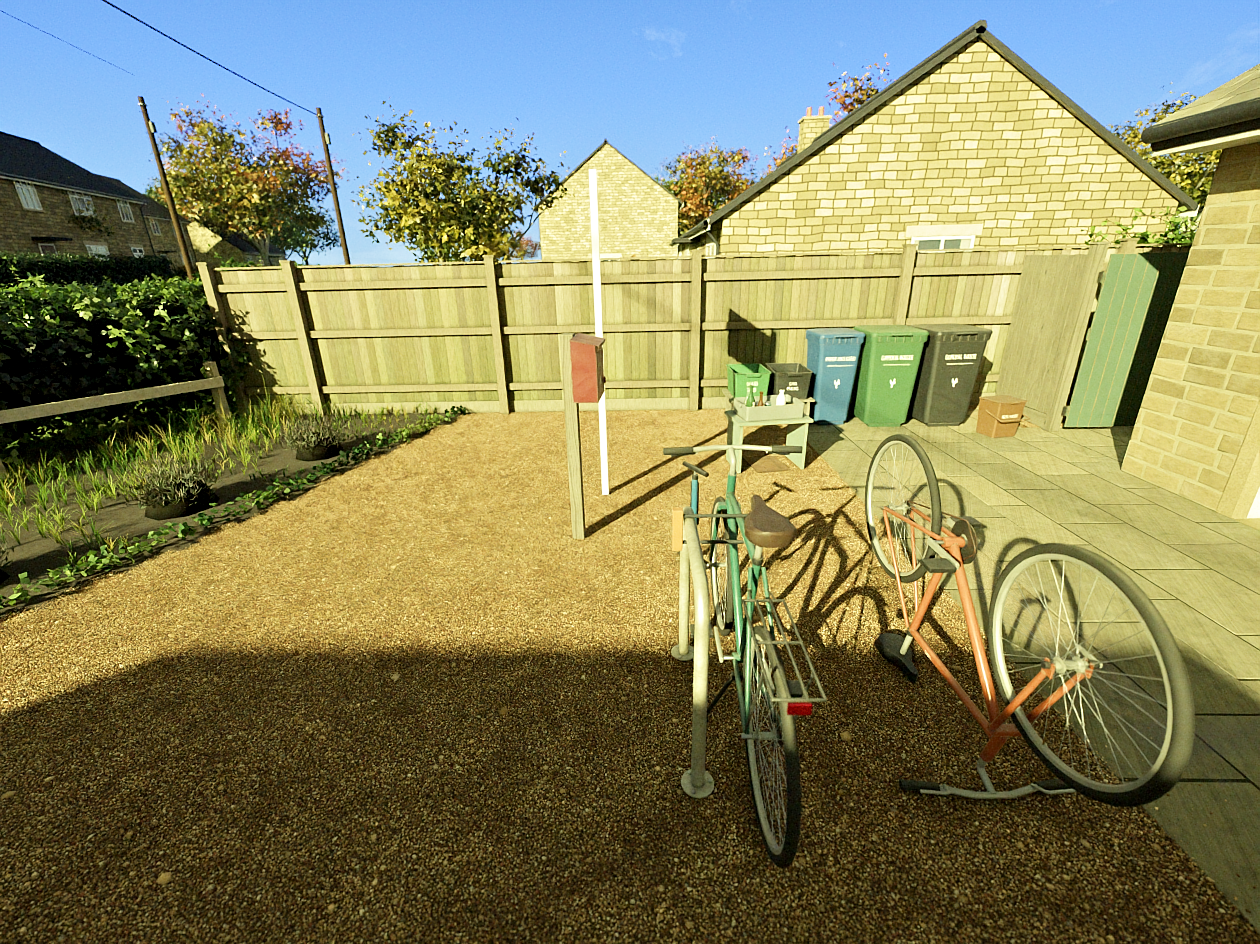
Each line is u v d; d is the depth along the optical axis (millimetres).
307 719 2314
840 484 4566
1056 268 5674
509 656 2656
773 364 6421
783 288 6455
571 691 2425
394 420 6798
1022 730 1717
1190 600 2941
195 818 1908
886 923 1553
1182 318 4151
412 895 1657
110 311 6026
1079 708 2266
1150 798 1295
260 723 2298
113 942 1559
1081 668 1530
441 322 6708
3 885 1712
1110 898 1604
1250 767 1989
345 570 3452
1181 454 4171
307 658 2682
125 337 5800
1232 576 3147
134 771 2095
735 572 2292
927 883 1654
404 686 2487
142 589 3301
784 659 2594
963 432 5808
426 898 1642
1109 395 5556
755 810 1852
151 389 5973
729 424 5010
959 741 2125
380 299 6631
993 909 1584
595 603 3050
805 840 1782
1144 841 1756
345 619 2964
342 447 5752
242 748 2184
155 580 3401
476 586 3244
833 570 3312
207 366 6468
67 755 2167
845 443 5558
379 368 6926
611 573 3346
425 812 1902
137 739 2236
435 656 2666
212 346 6692
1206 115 3486
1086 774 1980
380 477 4984
